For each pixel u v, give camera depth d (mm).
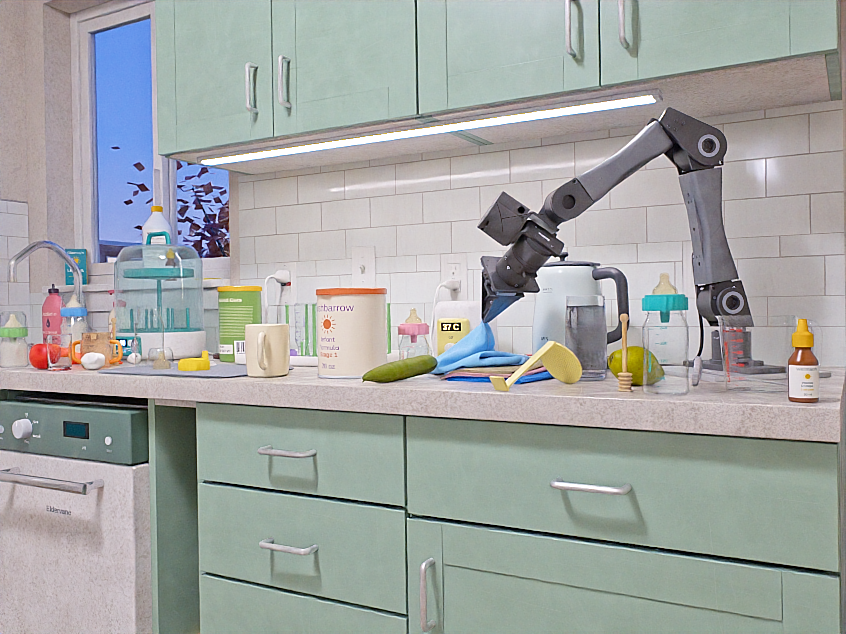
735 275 1301
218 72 1734
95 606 1549
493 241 1755
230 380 1366
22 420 1629
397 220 1879
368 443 1245
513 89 1383
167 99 1811
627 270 1607
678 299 1030
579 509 1073
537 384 1214
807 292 1442
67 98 2617
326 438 1286
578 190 1278
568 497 1081
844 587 1111
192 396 1403
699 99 1393
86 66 2601
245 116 1694
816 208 1433
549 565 1094
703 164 1286
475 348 1400
